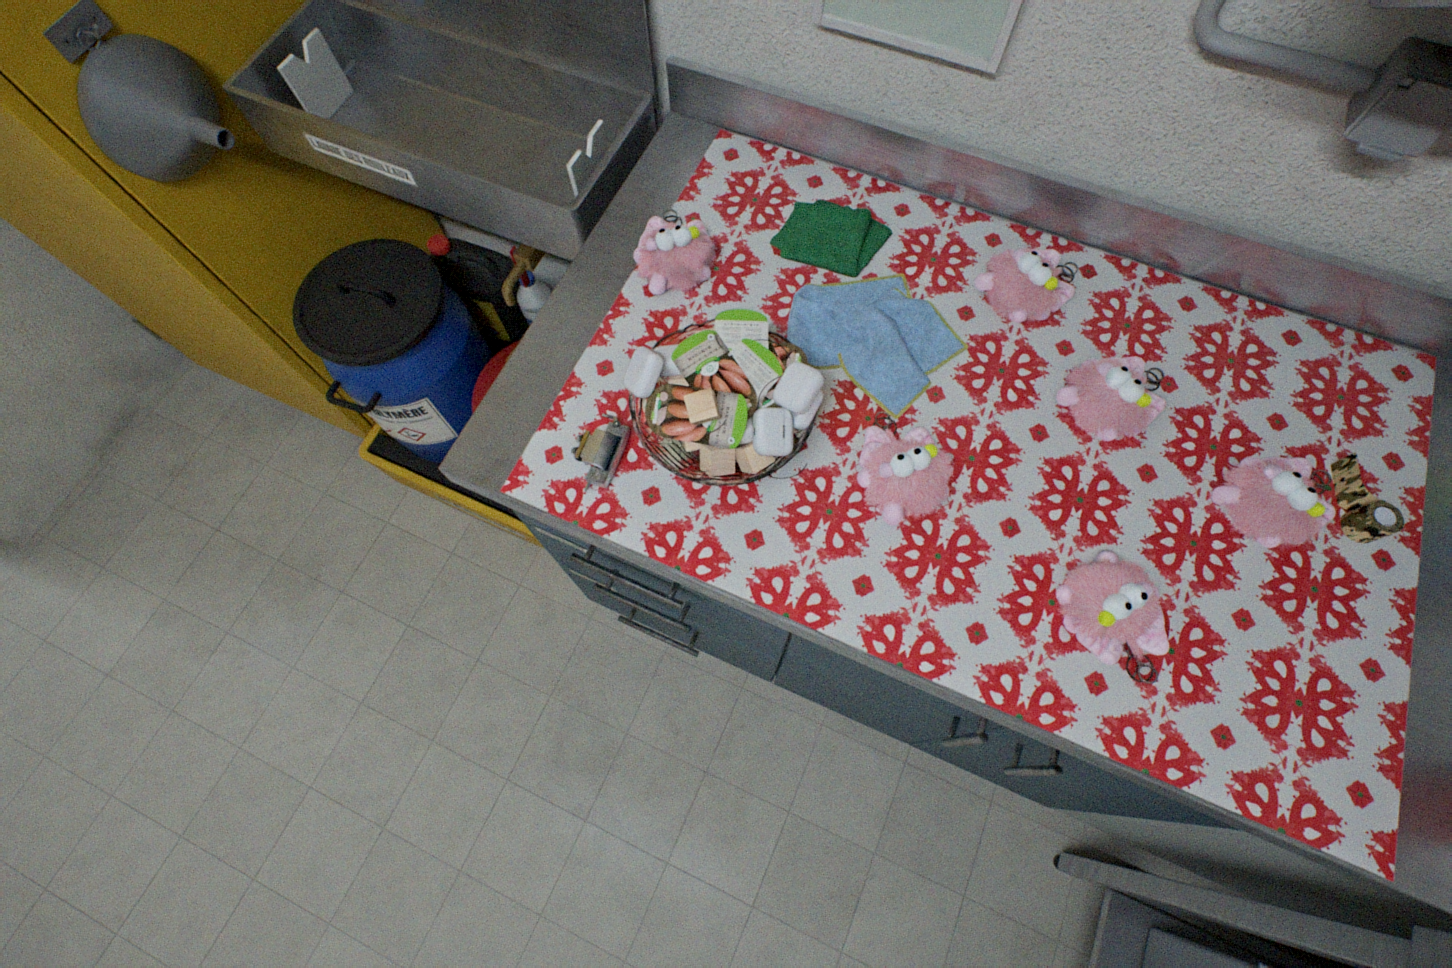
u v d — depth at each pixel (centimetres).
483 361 148.6
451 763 155.2
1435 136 65.2
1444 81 62.1
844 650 75.3
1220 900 95.4
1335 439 82.4
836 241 92.4
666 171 100.3
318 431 187.3
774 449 74.6
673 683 160.9
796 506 80.5
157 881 147.4
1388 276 81.4
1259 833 68.4
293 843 149.6
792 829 148.9
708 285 92.4
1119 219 88.8
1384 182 75.5
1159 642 71.4
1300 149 76.1
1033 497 80.4
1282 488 74.8
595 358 88.5
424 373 133.3
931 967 138.9
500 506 161.2
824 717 157.5
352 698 160.9
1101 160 86.5
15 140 95.2
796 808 150.5
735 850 147.6
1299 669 72.5
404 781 153.9
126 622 168.6
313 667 163.7
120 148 97.0
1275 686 72.0
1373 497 75.9
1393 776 68.5
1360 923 107.3
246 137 115.6
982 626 74.9
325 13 115.8
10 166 106.1
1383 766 68.9
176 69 98.4
